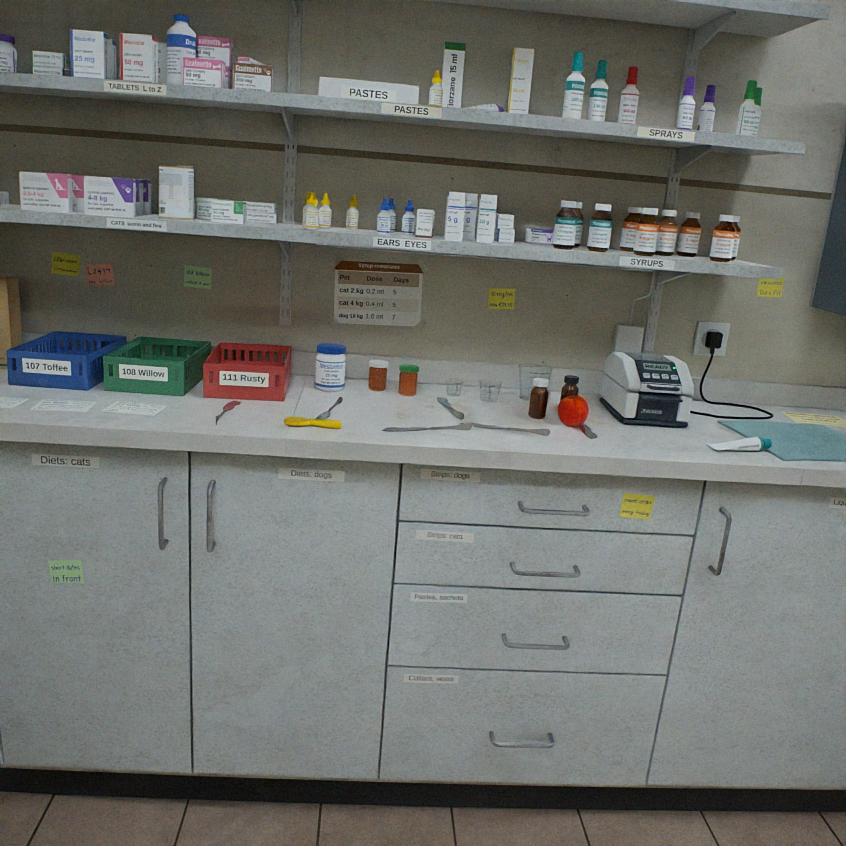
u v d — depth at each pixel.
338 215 1.865
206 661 1.619
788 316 1.991
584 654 1.661
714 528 1.594
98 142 1.790
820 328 2.004
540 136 1.839
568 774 1.747
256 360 1.914
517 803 1.836
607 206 1.701
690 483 1.563
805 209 1.917
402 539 1.565
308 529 1.548
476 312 1.947
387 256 1.898
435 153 1.837
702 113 1.778
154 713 1.648
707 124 1.777
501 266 1.919
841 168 1.872
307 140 1.814
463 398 1.859
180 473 1.502
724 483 1.567
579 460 1.507
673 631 1.657
